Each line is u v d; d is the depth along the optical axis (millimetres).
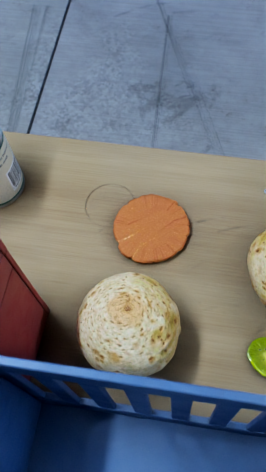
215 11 2012
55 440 583
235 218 691
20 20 2055
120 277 580
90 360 564
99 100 1869
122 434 581
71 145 754
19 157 751
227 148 1754
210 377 609
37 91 1903
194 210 699
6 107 1882
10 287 503
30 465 574
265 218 688
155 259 662
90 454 575
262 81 1860
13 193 709
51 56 1973
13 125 1847
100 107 1856
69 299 658
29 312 570
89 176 731
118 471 566
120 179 726
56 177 734
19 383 493
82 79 1914
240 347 621
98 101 1868
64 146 754
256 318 634
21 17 2061
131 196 714
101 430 584
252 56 1910
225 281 656
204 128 1793
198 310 642
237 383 604
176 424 582
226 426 548
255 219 688
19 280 525
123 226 679
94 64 1940
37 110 1868
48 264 680
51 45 1991
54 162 744
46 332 643
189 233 686
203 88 1863
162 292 578
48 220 706
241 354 617
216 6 2023
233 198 703
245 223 687
